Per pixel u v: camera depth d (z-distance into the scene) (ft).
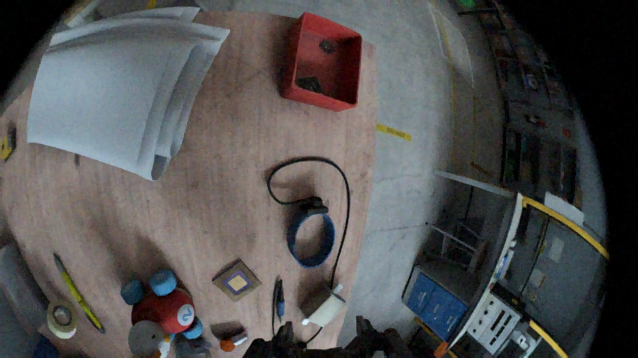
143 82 0.227
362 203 0.806
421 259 5.732
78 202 0.416
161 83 0.234
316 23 0.372
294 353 0.462
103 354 0.666
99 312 0.587
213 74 0.434
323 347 1.178
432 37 2.475
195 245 0.647
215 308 0.780
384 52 2.592
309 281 0.883
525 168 4.750
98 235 0.493
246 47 0.418
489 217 3.985
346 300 1.036
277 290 0.821
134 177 0.482
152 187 0.519
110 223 0.500
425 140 3.851
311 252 0.820
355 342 0.468
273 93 0.521
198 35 0.240
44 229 0.360
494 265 2.796
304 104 0.566
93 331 0.601
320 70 0.514
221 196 0.612
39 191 0.300
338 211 0.782
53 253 0.399
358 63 0.446
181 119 0.357
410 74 2.959
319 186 0.711
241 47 0.413
